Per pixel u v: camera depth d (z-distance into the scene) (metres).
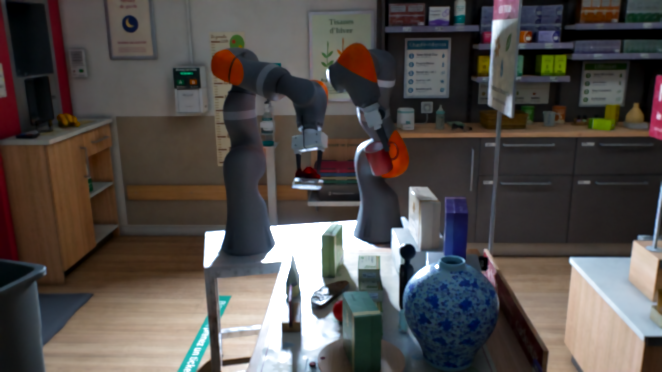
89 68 4.170
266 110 3.975
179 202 4.405
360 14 3.962
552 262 3.849
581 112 4.045
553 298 3.331
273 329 1.499
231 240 2.381
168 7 4.029
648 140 3.649
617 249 3.915
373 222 2.464
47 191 3.459
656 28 3.864
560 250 3.938
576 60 3.954
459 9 3.721
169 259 3.999
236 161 2.271
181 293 3.468
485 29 3.844
